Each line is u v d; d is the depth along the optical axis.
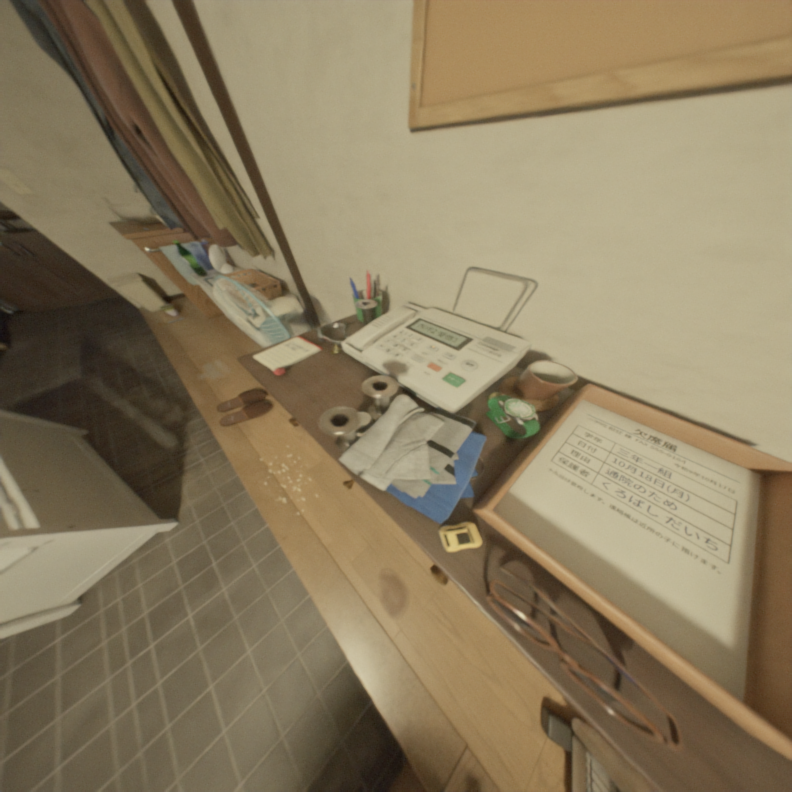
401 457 0.295
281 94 0.437
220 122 0.618
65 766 0.566
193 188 0.840
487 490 0.281
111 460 1.172
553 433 0.299
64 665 0.684
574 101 0.218
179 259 1.374
